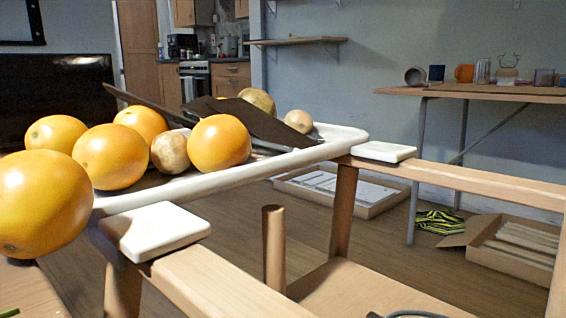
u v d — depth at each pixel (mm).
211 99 568
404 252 1696
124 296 324
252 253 1710
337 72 2639
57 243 220
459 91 1415
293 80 2963
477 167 2070
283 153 460
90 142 321
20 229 203
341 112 2678
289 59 2953
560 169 1793
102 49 2233
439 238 1822
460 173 418
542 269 1417
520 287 1422
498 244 1705
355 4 2436
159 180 383
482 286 1433
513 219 1908
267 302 199
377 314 440
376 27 2357
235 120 383
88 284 1489
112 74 2028
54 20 2036
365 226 1968
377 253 1691
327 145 472
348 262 574
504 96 1297
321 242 1802
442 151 2196
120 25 5274
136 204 302
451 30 2037
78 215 225
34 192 207
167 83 4618
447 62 2083
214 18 4553
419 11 2143
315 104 2842
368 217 2032
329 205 2218
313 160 453
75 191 223
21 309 180
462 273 1522
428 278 1491
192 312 208
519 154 1908
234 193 2496
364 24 2415
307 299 487
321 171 2823
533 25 1767
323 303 478
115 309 327
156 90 5820
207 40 4819
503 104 1920
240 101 576
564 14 1676
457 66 2048
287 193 2473
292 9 2835
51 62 1817
